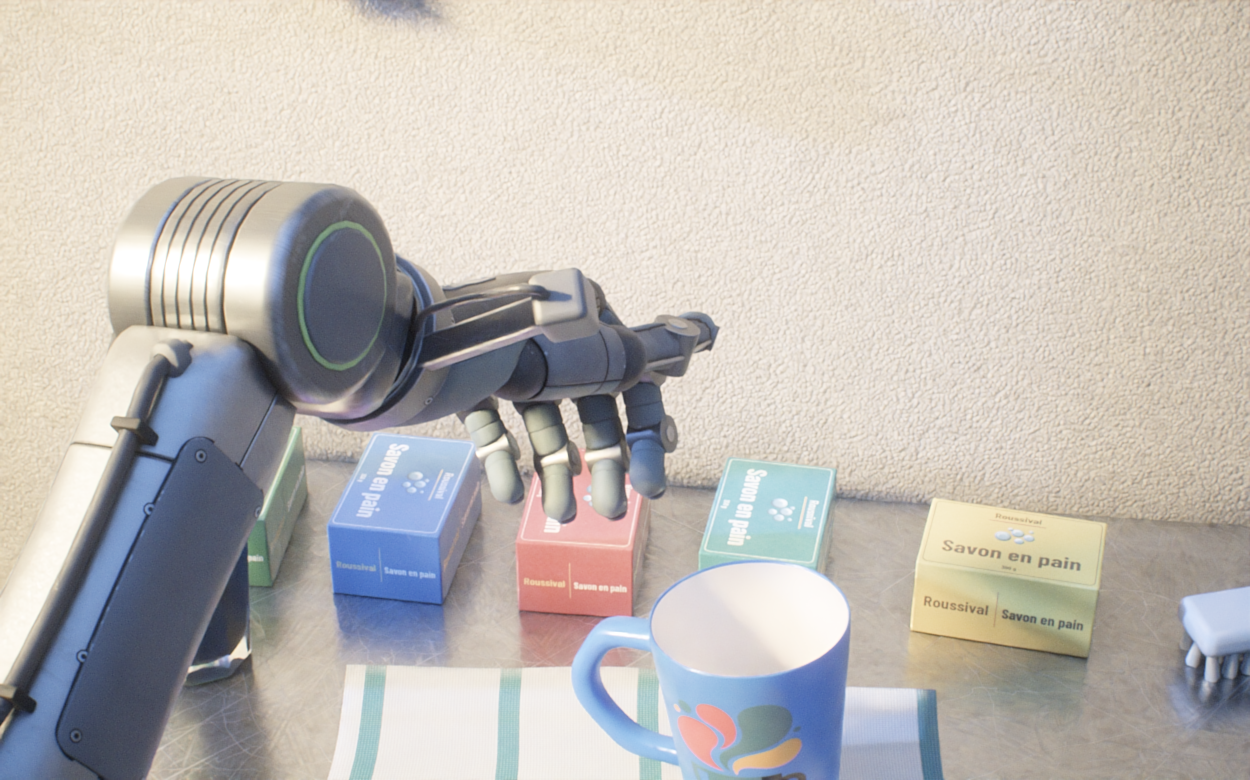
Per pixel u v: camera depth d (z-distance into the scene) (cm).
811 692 87.6
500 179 110.8
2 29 109.7
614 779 97.3
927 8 103.0
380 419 72.3
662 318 85.5
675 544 114.3
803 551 106.0
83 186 114.2
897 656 105.7
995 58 103.9
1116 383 112.6
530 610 108.8
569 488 88.7
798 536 107.1
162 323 65.2
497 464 88.2
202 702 101.9
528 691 102.9
